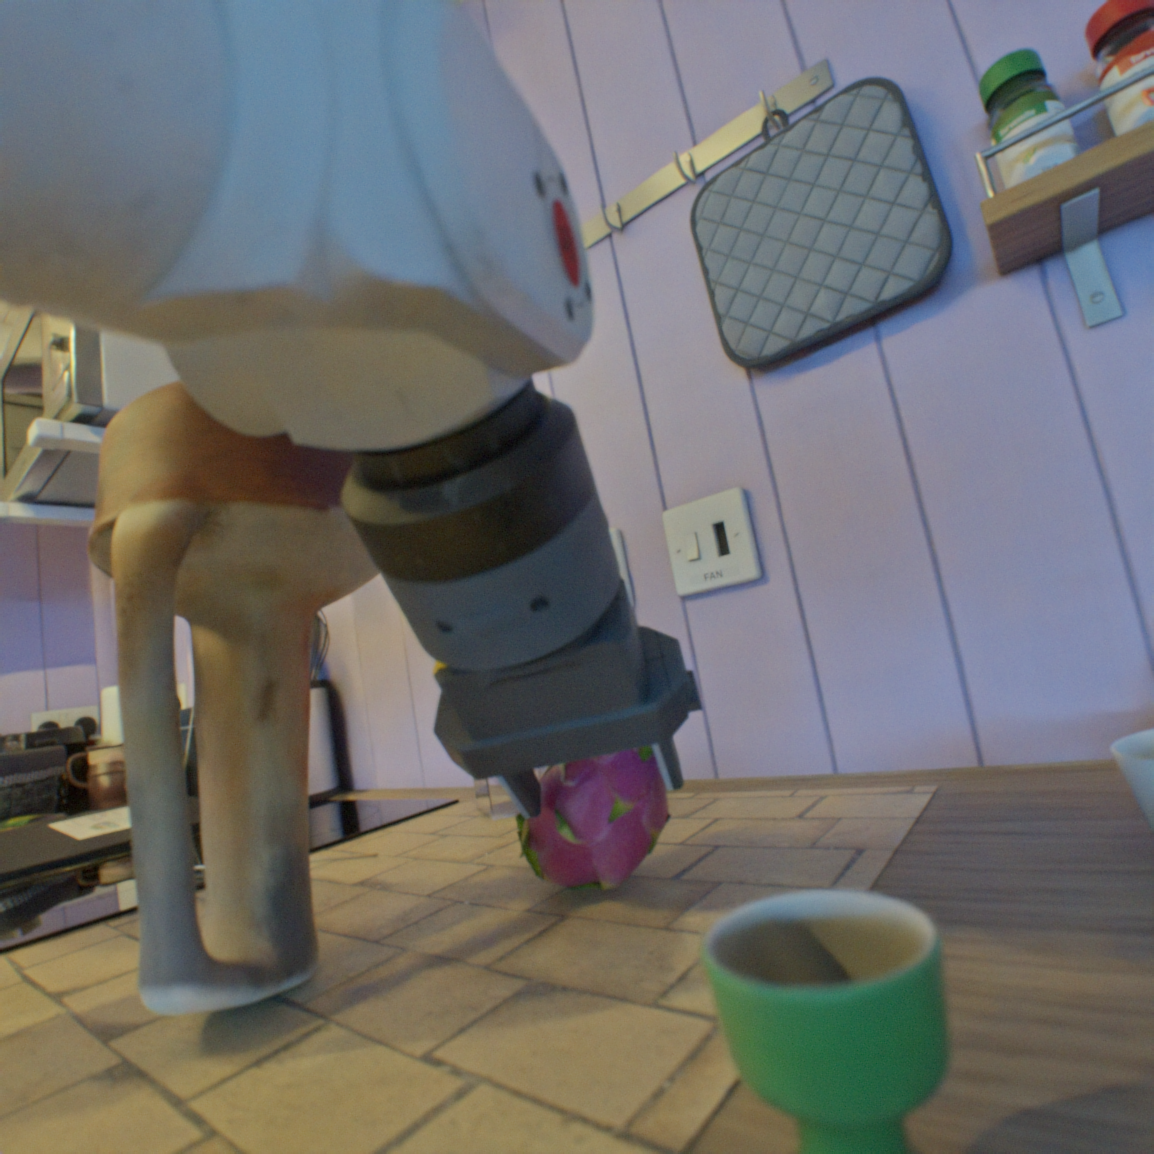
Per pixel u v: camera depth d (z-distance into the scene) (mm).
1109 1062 156
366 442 193
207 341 181
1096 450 426
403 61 106
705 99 605
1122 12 364
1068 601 434
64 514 1054
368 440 192
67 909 489
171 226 96
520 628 221
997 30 454
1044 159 390
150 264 98
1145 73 342
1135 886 245
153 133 86
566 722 276
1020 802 376
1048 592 442
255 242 102
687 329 620
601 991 244
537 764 289
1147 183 369
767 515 571
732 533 582
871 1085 111
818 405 542
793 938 156
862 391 519
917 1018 113
